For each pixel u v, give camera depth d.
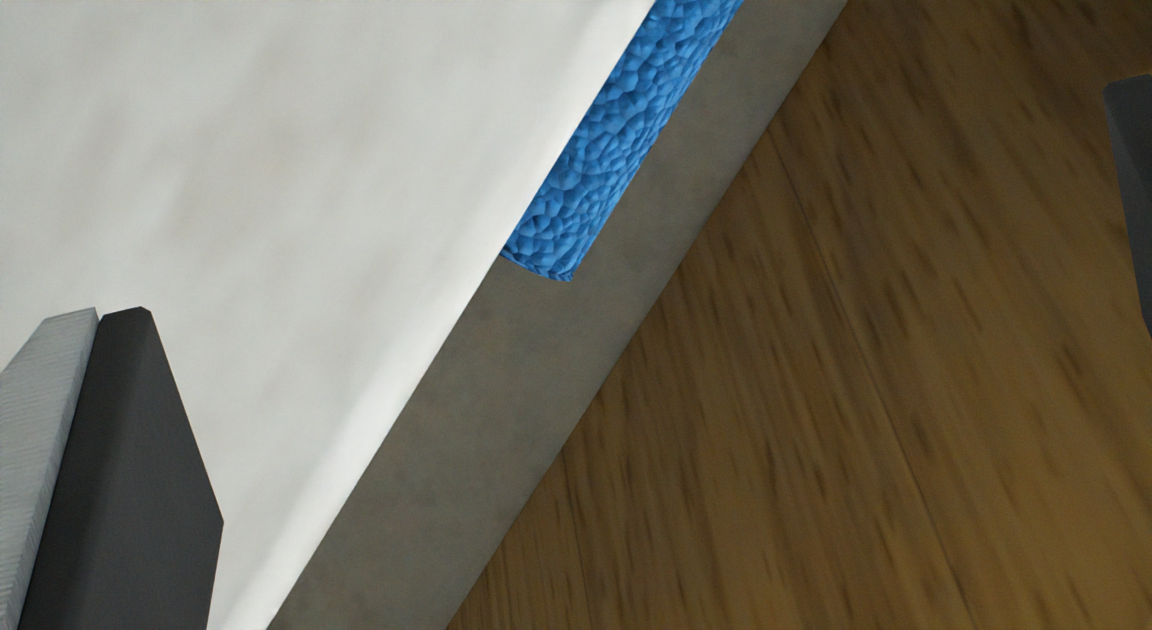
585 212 0.253
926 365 0.404
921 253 0.426
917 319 0.415
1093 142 0.388
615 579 0.480
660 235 0.533
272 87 0.140
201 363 0.145
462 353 0.539
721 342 0.489
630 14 0.141
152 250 0.143
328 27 0.139
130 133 0.140
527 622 0.512
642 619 0.459
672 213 0.531
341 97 0.140
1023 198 0.401
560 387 0.542
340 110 0.141
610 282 0.536
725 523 0.446
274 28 0.139
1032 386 0.369
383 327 0.145
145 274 0.143
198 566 0.106
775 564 0.419
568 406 0.544
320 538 0.150
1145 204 0.098
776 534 0.424
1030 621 0.338
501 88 0.141
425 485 0.548
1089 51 0.404
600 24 0.140
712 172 0.529
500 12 0.139
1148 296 0.104
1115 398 0.346
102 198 0.141
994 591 0.351
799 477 0.427
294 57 0.140
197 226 0.142
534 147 0.142
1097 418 0.348
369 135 0.141
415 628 0.559
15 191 0.141
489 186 0.143
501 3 0.139
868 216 0.454
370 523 0.550
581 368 0.541
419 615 0.558
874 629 0.377
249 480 0.147
